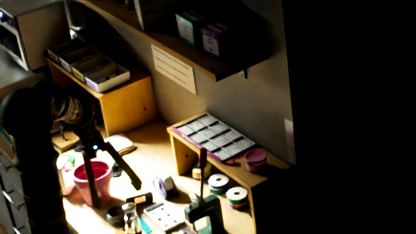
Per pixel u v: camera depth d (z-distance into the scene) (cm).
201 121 300.0
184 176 309.1
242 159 277.0
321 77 260.1
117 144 330.8
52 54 361.5
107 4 307.5
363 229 298.6
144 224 286.7
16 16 360.1
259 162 266.5
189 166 310.9
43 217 197.9
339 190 283.8
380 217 301.7
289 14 243.7
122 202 300.1
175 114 333.6
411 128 293.8
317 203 279.9
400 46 275.5
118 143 331.3
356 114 275.2
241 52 258.6
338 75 264.0
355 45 263.6
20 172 196.5
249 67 270.1
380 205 299.3
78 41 371.9
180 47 267.5
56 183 198.2
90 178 260.3
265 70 262.4
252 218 270.5
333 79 263.4
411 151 298.3
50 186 197.1
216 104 299.8
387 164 293.3
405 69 281.0
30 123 190.1
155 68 332.1
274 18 247.1
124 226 287.6
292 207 277.3
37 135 193.0
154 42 275.8
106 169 302.5
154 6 279.7
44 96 193.1
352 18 258.7
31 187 195.9
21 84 370.6
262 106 272.4
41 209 197.4
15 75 374.3
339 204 286.4
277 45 251.1
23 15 360.9
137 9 283.9
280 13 243.4
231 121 294.8
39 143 193.6
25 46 366.4
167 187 296.2
